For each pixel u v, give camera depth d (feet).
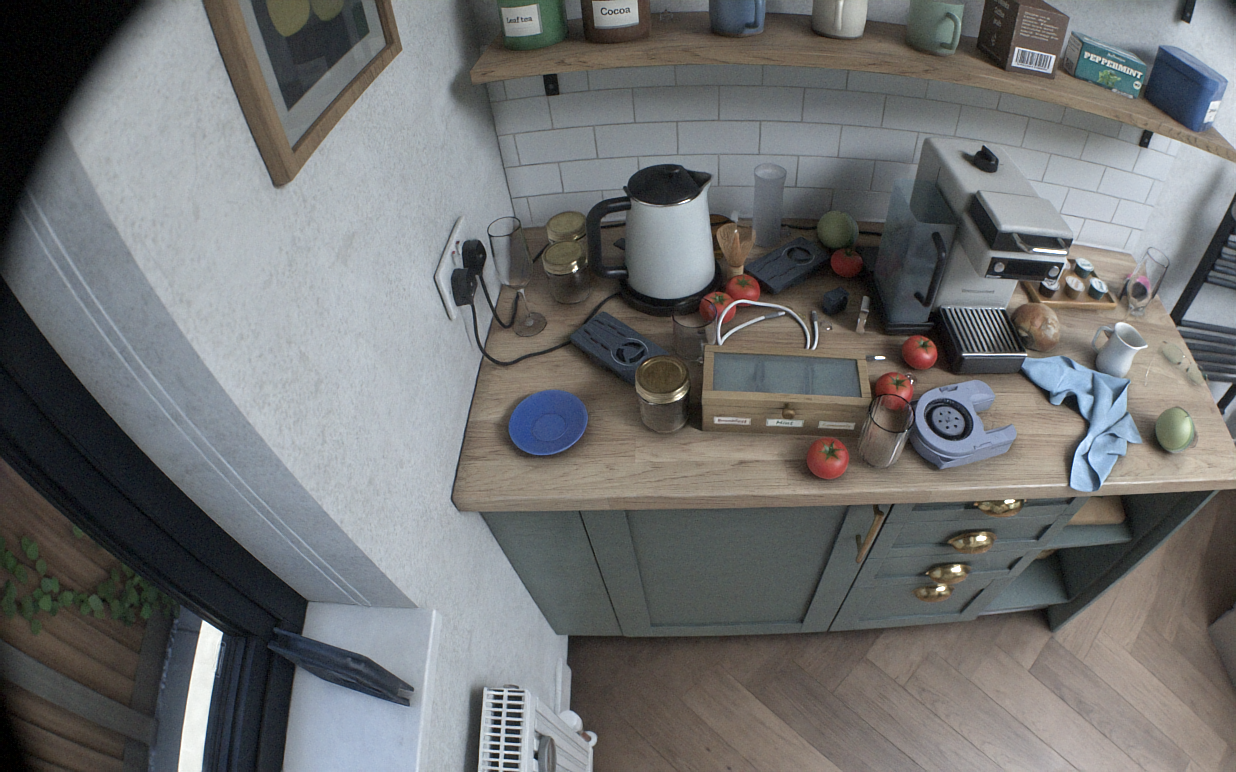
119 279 0.951
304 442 1.709
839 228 3.643
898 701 5.237
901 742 5.037
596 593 4.358
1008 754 4.884
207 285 1.195
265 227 1.410
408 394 2.493
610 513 3.382
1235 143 2.916
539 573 4.077
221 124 1.113
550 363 3.384
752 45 2.467
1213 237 3.500
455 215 2.919
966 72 2.415
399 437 2.410
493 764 2.823
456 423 3.070
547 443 3.075
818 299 3.603
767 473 2.991
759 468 3.006
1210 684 4.948
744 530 3.615
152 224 0.952
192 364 1.216
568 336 3.486
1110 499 4.217
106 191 0.779
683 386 2.870
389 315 2.281
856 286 3.665
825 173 3.729
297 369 1.657
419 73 2.254
